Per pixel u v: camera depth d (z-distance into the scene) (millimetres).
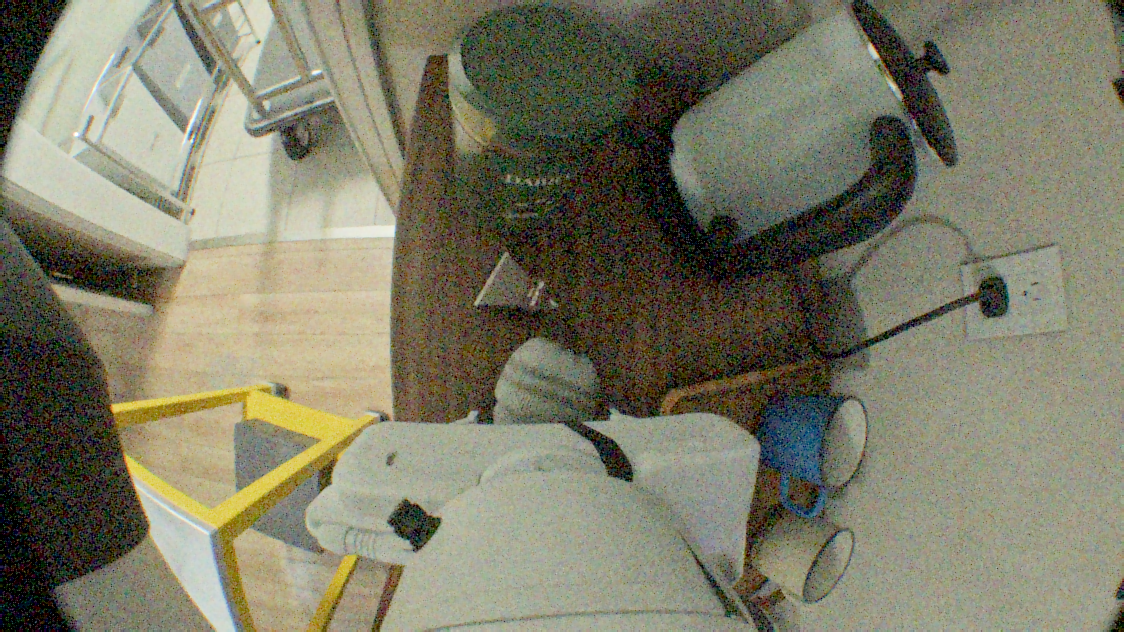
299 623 628
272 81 562
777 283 333
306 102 605
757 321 318
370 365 881
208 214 690
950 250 212
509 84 121
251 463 482
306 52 598
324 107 634
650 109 304
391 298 221
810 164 167
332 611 392
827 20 123
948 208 208
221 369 689
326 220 863
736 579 256
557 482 76
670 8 237
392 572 751
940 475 205
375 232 913
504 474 117
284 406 619
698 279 299
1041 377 115
